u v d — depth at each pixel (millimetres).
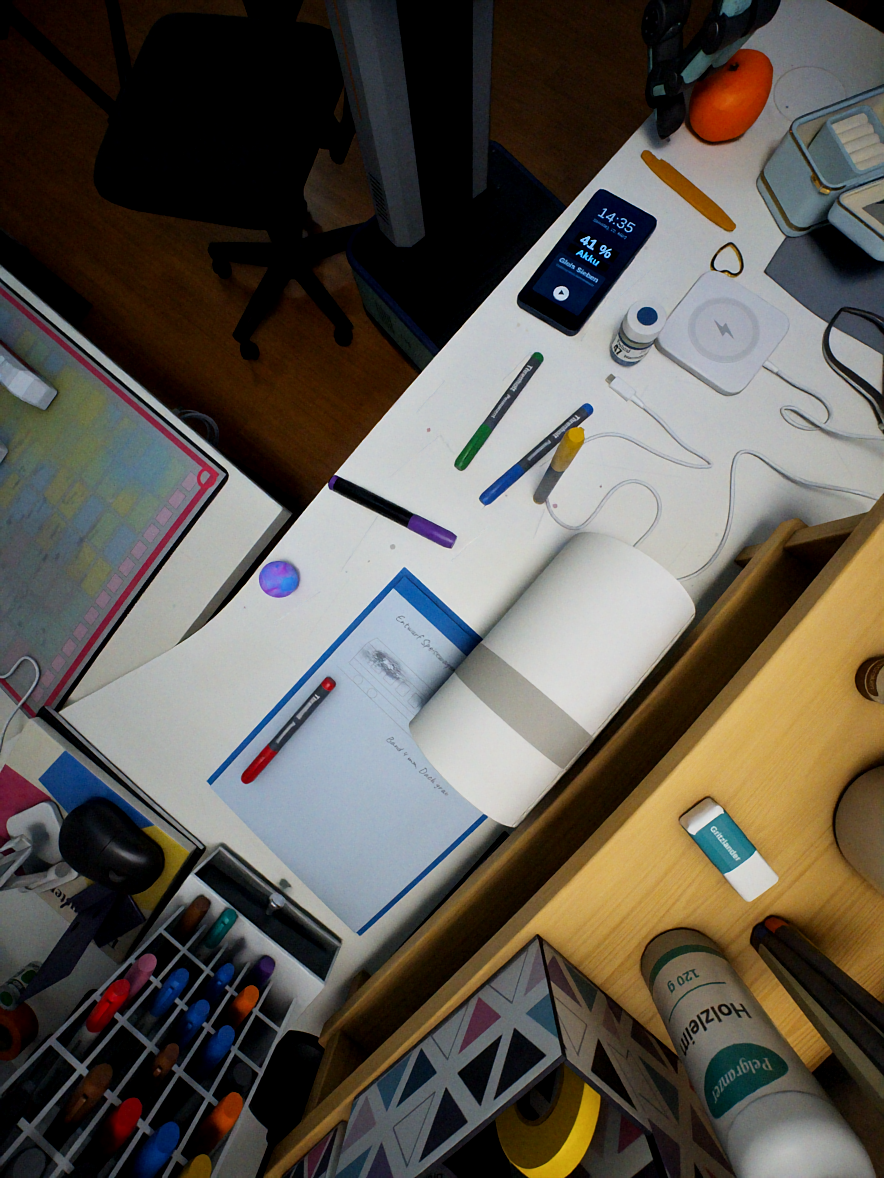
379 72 575
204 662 403
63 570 459
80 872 347
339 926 382
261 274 1233
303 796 380
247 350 1178
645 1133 146
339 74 734
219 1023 289
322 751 380
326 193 1219
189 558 447
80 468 460
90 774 387
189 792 401
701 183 366
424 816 369
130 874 351
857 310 343
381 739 374
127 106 747
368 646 378
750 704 208
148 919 379
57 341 469
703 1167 147
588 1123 153
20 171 1347
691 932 204
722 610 295
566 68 1153
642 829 212
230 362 1234
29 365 468
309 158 743
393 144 678
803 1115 120
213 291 1248
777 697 207
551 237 380
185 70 742
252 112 722
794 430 353
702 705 295
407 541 385
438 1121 168
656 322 321
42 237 1326
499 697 259
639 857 211
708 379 354
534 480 375
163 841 378
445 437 385
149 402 458
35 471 467
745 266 360
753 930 204
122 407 456
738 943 205
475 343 384
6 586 467
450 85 649
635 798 222
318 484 1193
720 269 363
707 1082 144
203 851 391
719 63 292
